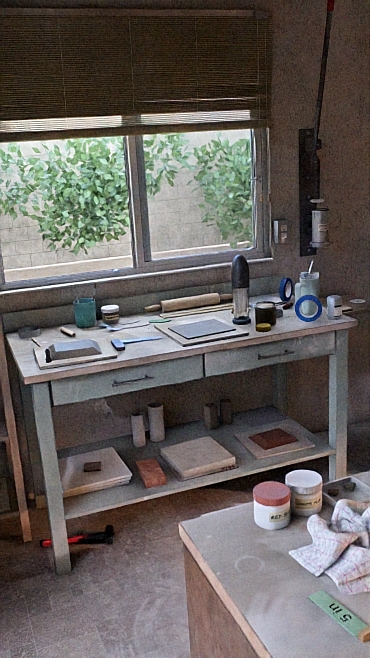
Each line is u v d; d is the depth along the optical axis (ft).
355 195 11.594
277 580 4.178
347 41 10.826
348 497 5.051
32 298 10.015
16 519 10.229
